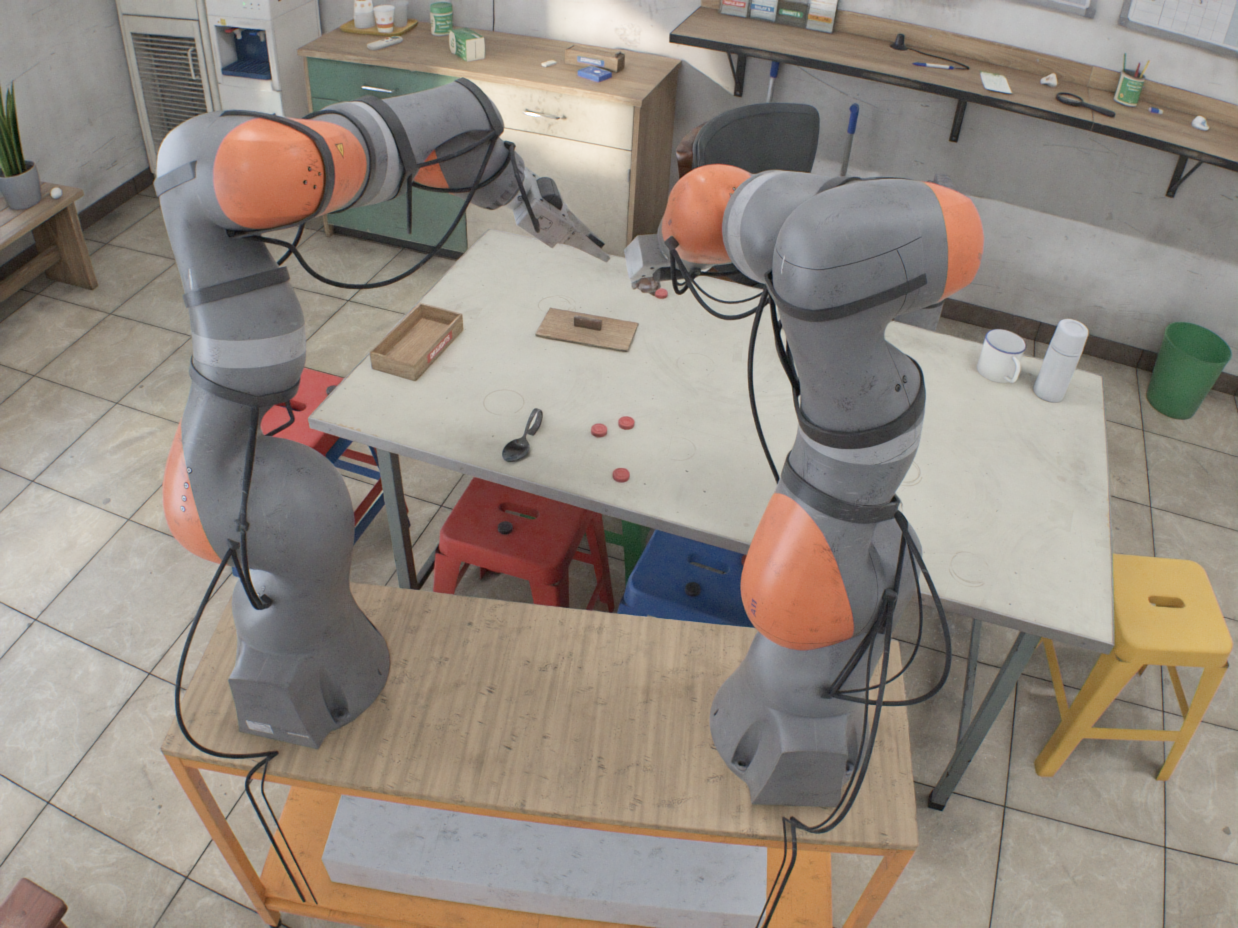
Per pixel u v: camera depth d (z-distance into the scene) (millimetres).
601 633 1546
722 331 2111
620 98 3003
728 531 1663
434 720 1406
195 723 1367
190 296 1061
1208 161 2565
